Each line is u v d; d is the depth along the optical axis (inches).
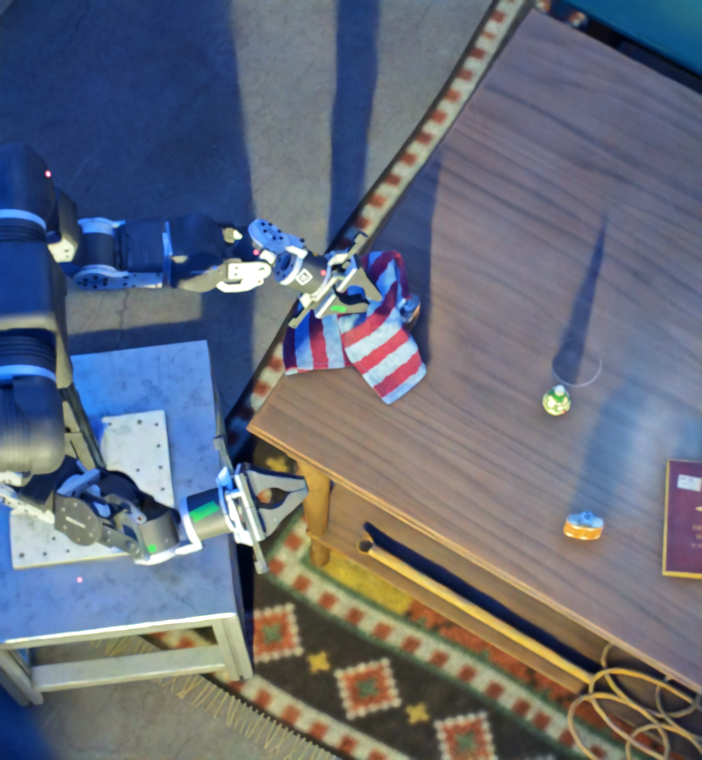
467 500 99.34
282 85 142.77
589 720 124.75
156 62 143.55
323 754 124.18
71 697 125.60
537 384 101.73
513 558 98.17
